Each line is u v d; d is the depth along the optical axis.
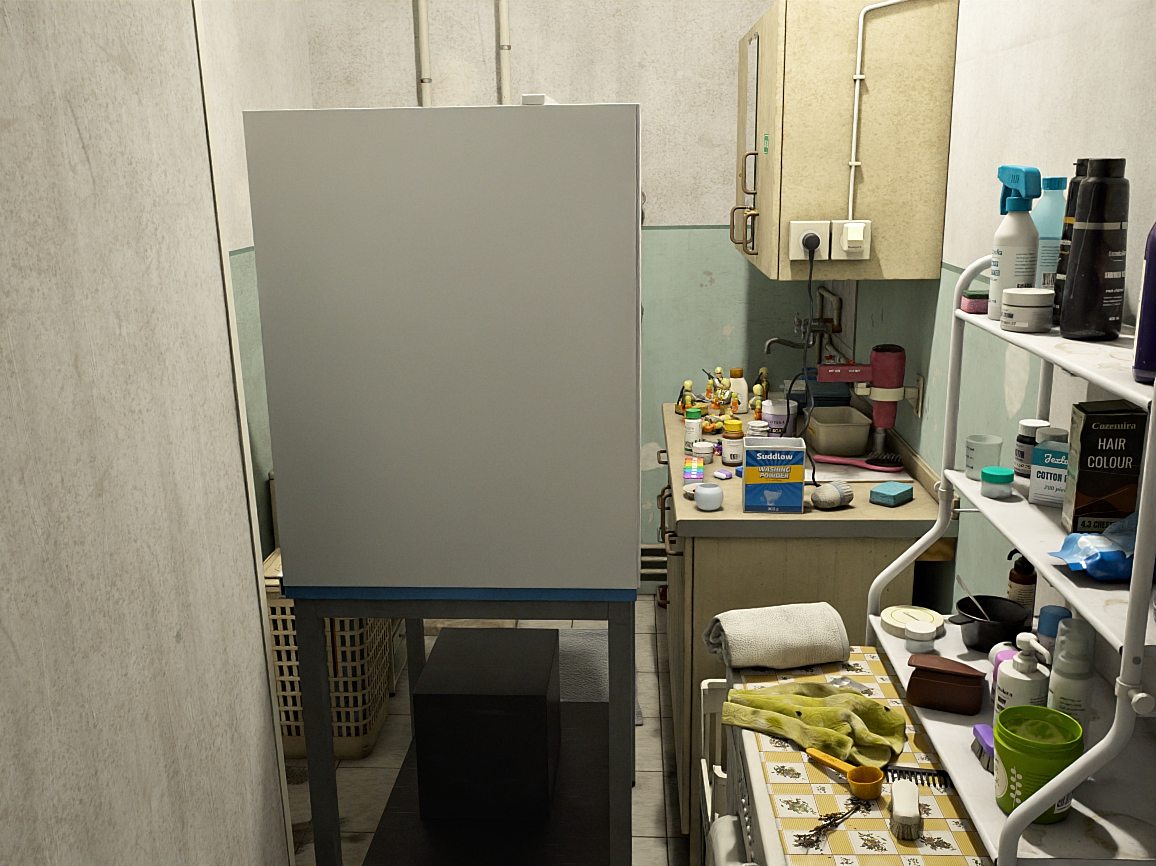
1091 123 1.664
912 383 2.727
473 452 1.849
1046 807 1.147
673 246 3.930
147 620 1.226
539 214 1.744
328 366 1.827
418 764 2.399
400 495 1.875
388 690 3.357
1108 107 1.604
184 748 1.317
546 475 1.851
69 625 1.059
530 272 1.768
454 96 3.840
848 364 2.635
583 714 2.872
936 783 1.414
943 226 2.444
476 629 2.676
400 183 1.745
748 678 1.707
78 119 1.093
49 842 1.015
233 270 3.095
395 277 1.783
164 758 1.261
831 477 2.635
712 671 2.467
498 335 1.797
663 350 4.025
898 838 1.302
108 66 1.158
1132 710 1.115
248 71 3.222
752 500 2.396
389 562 1.907
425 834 2.371
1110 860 1.180
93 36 1.127
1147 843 1.205
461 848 2.320
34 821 0.991
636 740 3.194
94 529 1.112
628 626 1.928
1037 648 1.353
